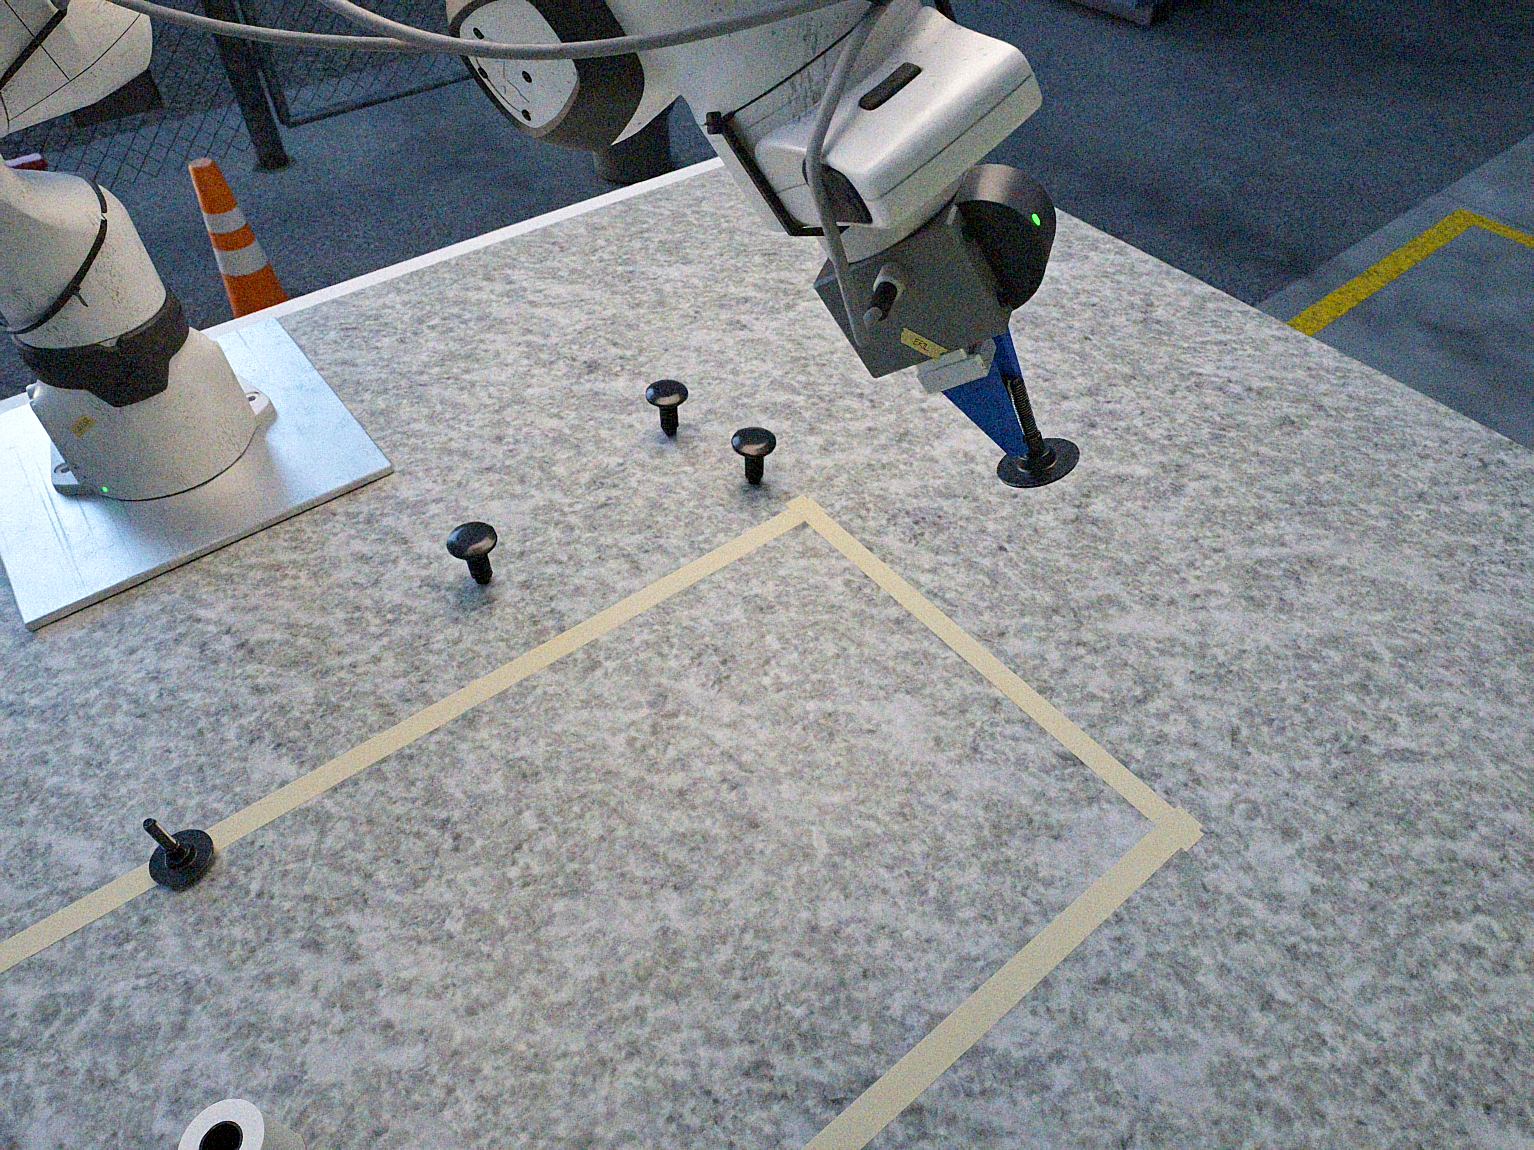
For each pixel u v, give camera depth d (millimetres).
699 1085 517
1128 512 827
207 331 991
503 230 1140
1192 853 614
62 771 638
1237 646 729
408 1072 518
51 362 713
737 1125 505
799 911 584
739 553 785
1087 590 765
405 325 998
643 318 1013
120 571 748
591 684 695
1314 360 986
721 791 639
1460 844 620
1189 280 1087
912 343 383
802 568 776
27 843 602
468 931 572
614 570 771
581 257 1095
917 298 367
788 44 303
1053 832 623
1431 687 706
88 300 693
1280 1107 514
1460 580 780
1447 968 565
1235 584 772
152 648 709
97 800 624
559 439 878
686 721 675
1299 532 814
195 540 772
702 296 1044
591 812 626
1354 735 676
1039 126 3552
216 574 760
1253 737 674
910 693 695
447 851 606
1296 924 583
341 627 726
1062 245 1134
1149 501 837
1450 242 3034
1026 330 1011
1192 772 654
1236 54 4117
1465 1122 509
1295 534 812
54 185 670
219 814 620
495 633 725
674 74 334
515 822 621
